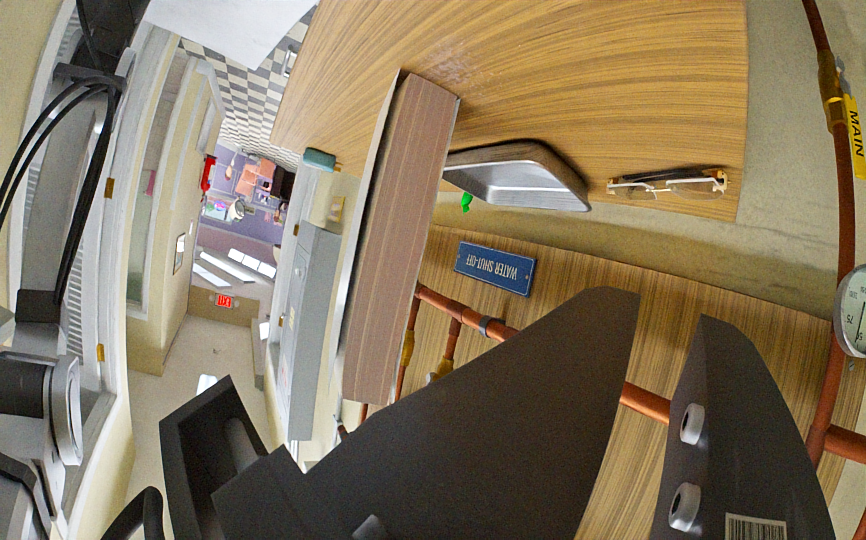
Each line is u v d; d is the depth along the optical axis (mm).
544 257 420
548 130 243
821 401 97
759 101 198
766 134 194
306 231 1220
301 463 1294
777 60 167
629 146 208
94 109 118
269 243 12565
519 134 272
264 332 5625
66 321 100
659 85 131
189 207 2558
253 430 52
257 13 262
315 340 1149
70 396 71
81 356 707
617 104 168
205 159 2807
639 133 185
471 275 526
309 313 1119
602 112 185
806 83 135
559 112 209
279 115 399
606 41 123
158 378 1889
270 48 345
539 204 393
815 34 89
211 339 3115
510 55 167
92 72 103
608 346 52
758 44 187
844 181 88
